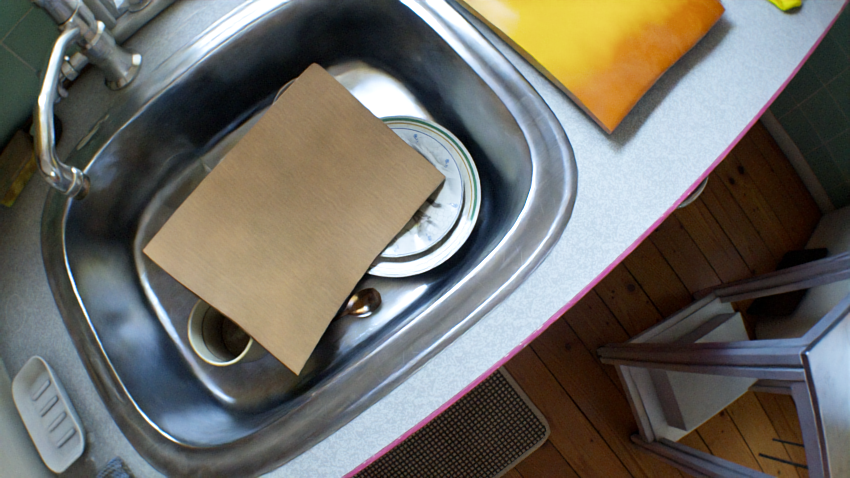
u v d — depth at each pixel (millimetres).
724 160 1319
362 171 565
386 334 489
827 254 1063
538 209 443
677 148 458
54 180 290
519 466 1152
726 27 494
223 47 486
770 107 1276
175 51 483
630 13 459
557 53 448
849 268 612
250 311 477
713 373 649
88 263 473
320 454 401
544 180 448
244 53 516
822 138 1126
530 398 1188
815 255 1114
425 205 584
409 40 539
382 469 1147
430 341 421
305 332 513
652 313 1229
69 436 387
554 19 456
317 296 540
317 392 412
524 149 464
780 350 477
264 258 518
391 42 572
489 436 1164
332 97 547
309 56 592
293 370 483
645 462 1146
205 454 396
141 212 578
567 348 1213
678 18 465
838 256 652
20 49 373
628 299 1237
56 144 458
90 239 488
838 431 393
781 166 1319
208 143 596
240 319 465
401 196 571
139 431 400
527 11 455
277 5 490
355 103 554
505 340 422
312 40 568
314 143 547
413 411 409
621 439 1162
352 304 566
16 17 335
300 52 577
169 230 464
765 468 1124
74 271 439
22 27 353
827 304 897
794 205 1292
